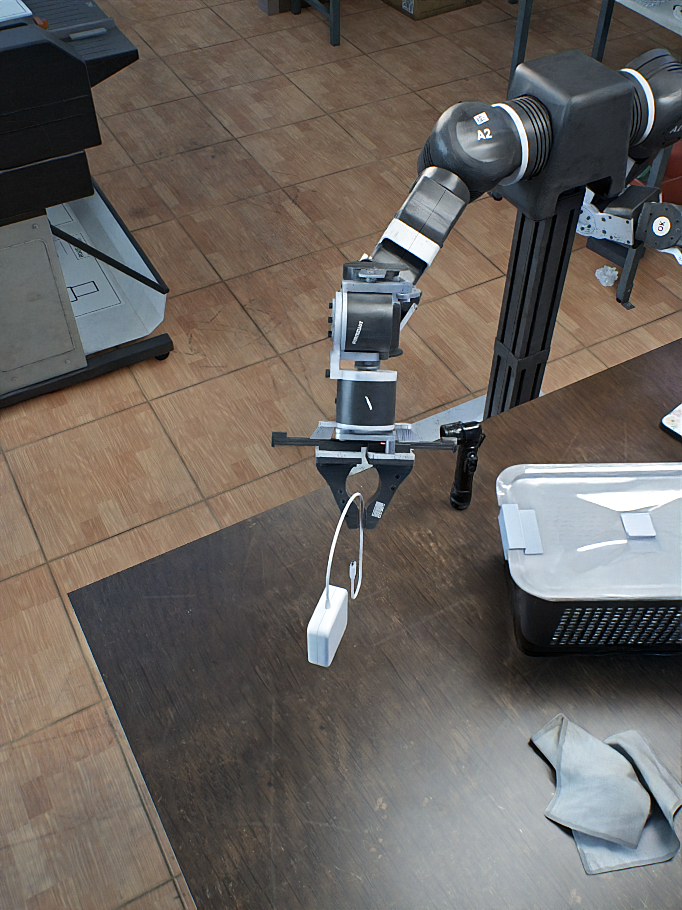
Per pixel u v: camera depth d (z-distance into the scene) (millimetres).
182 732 985
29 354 2386
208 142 3462
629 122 1136
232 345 2664
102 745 1832
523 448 1269
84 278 2748
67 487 2295
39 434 2420
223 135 3498
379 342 833
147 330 2583
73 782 1781
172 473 2326
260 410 2481
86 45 2089
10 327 2305
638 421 1304
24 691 1913
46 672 1943
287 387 2542
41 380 2459
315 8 4059
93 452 2376
